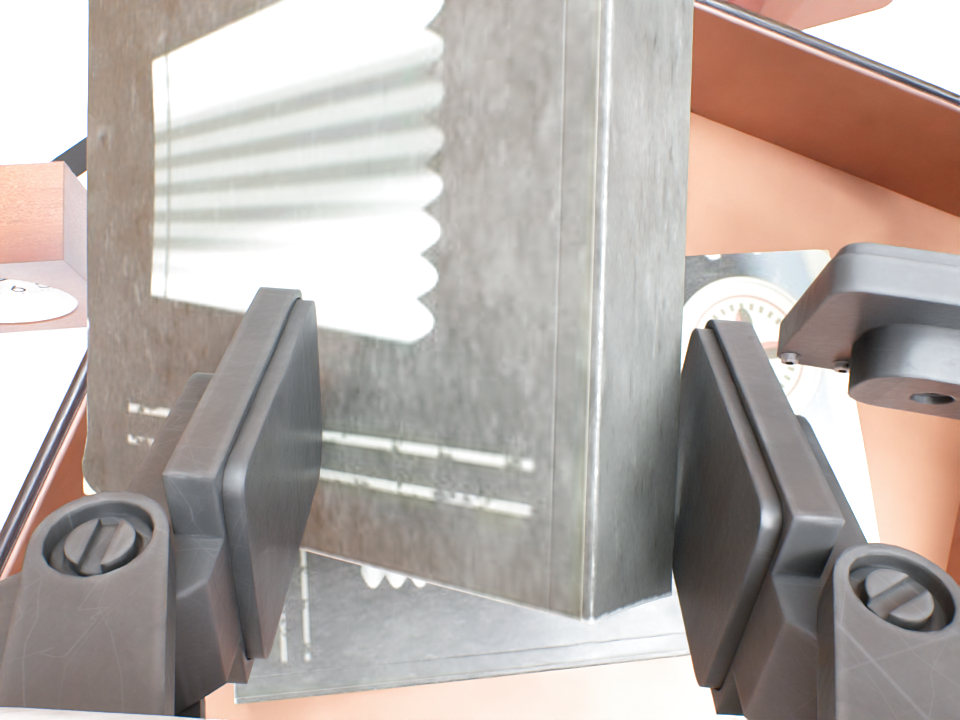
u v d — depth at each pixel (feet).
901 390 0.354
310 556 0.691
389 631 0.685
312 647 0.675
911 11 1.787
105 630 0.214
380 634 0.684
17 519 0.583
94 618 0.217
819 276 0.348
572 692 0.748
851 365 0.371
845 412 0.774
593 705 0.748
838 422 0.771
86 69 1.532
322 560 0.691
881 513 0.820
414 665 0.682
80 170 1.488
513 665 0.691
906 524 0.821
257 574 0.289
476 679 0.741
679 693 0.759
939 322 0.333
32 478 0.589
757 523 0.268
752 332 0.349
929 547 0.818
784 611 0.258
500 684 0.742
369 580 0.692
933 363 0.334
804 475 0.273
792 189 0.888
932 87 0.756
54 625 0.214
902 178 0.877
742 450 0.288
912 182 0.877
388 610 0.689
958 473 0.839
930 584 0.252
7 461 1.365
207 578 0.253
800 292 0.795
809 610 0.259
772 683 0.269
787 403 0.307
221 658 0.274
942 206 0.898
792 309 0.390
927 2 1.798
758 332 0.782
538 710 0.741
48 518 0.245
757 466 0.281
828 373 0.781
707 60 0.808
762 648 0.273
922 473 0.835
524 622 0.700
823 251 0.805
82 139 1.501
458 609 0.696
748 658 0.285
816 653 0.251
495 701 0.738
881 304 0.327
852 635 0.229
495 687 0.741
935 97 0.755
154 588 0.226
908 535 0.818
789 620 0.255
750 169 0.887
